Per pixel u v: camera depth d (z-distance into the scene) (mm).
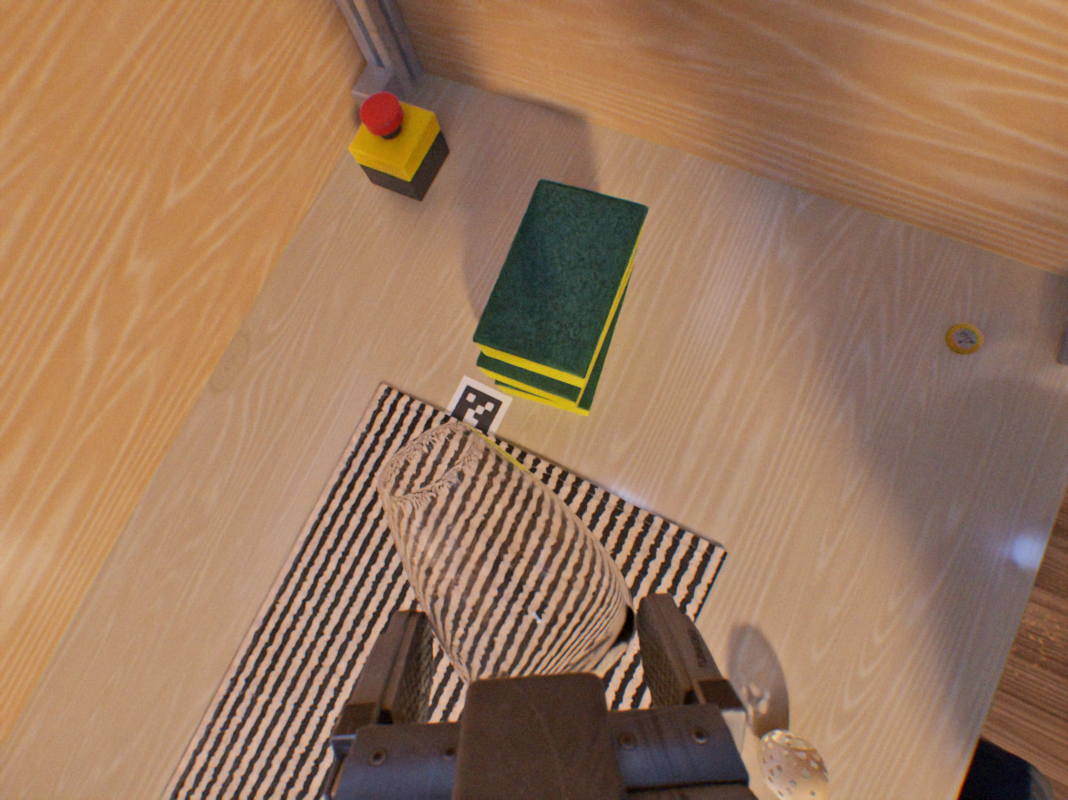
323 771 394
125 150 336
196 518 460
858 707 352
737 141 421
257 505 453
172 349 437
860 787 342
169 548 458
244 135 412
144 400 433
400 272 480
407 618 165
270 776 399
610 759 84
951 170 352
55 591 431
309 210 511
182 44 339
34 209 304
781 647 367
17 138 282
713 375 415
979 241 397
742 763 102
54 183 308
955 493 370
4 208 291
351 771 106
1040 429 370
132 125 334
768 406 404
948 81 300
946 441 378
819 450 391
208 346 471
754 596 377
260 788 399
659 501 402
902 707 348
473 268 469
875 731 347
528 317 332
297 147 465
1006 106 296
